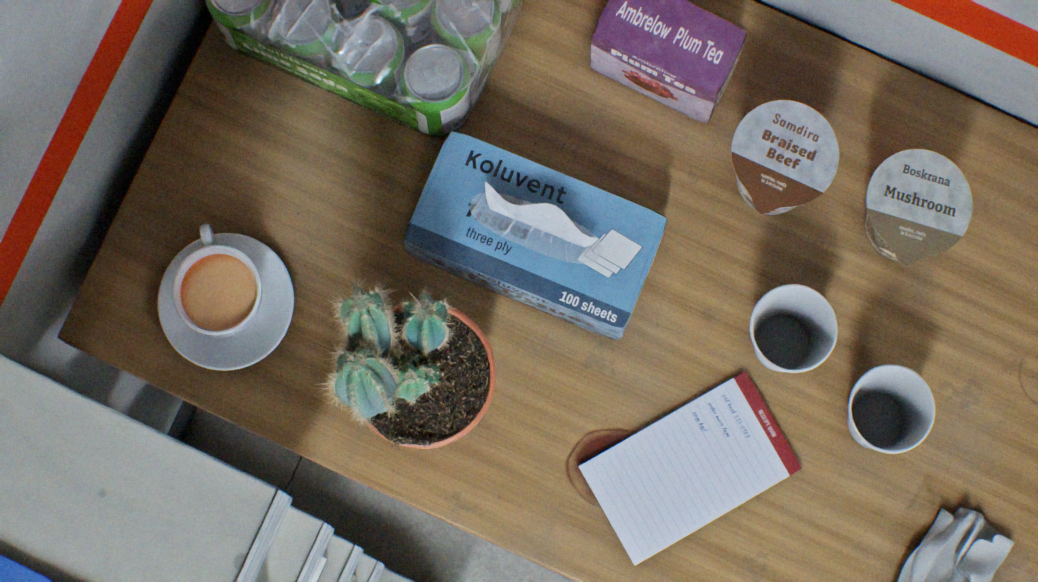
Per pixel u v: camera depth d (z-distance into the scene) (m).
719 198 1.936
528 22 1.967
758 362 1.907
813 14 1.950
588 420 1.897
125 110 1.890
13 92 1.580
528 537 1.877
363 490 2.763
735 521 1.880
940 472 1.889
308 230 1.929
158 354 1.907
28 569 1.332
